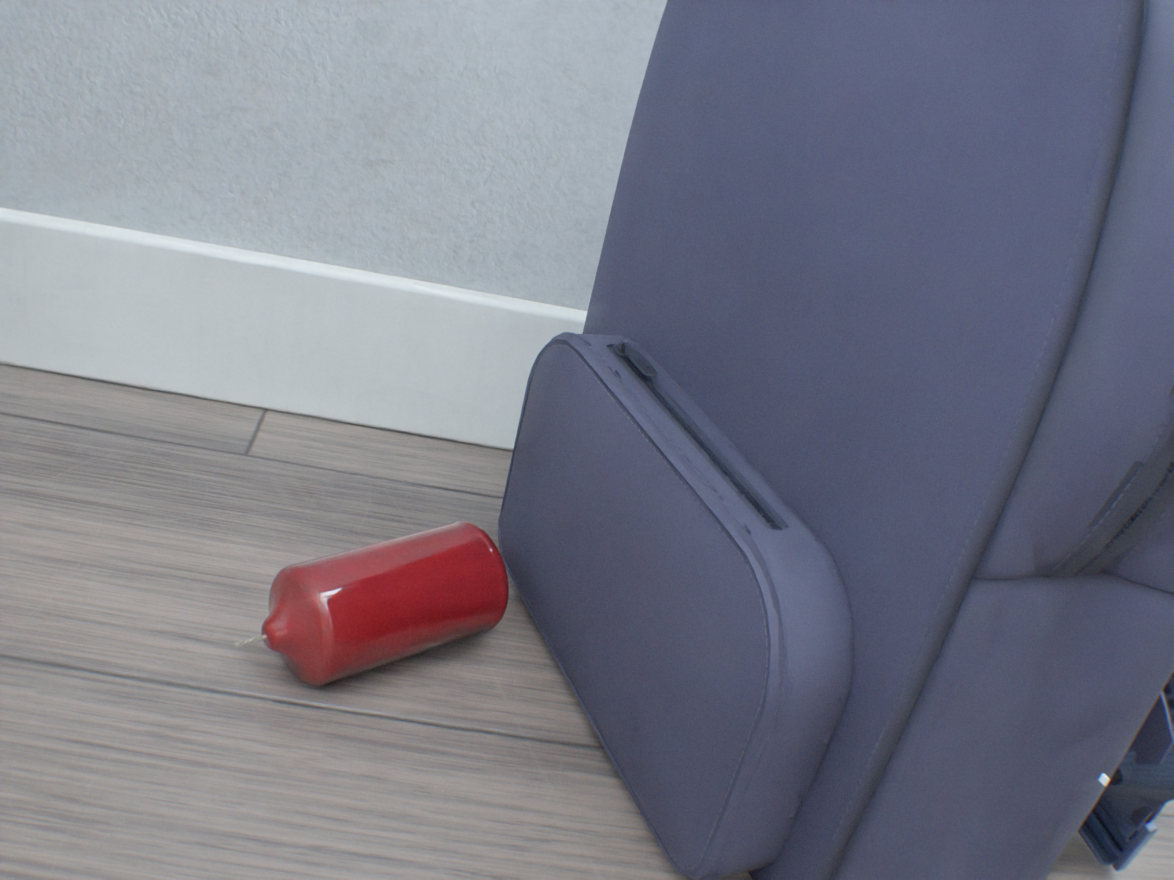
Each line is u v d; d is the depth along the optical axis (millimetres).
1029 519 340
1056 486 333
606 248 559
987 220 333
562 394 519
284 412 700
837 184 386
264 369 684
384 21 604
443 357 683
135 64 610
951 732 379
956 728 378
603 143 639
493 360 685
